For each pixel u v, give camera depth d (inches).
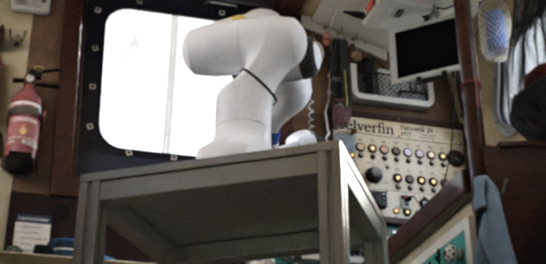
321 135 113.18
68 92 106.48
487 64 111.95
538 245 69.80
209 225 74.09
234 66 75.35
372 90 115.97
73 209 101.04
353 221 69.15
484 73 112.67
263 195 68.69
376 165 112.54
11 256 84.68
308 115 113.10
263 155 63.08
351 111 114.55
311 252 75.19
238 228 74.67
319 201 60.46
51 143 104.23
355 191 64.94
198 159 64.49
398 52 108.99
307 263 105.34
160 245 75.16
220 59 75.06
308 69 87.20
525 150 73.08
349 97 114.17
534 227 70.37
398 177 112.34
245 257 76.28
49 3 110.35
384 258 72.17
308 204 70.21
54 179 101.62
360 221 69.15
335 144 61.79
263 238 75.97
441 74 105.47
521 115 78.56
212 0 119.07
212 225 74.09
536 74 76.17
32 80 103.81
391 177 112.36
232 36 74.72
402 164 113.49
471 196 73.71
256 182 62.83
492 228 66.90
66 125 104.75
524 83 77.36
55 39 109.69
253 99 72.31
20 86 106.16
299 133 103.76
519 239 69.61
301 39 74.72
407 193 111.99
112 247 100.35
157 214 72.03
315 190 67.85
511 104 80.69
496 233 66.65
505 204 70.58
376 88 117.86
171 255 77.05
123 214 69.37
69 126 104.78
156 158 108.11
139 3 116.16
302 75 87.61
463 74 75.90
